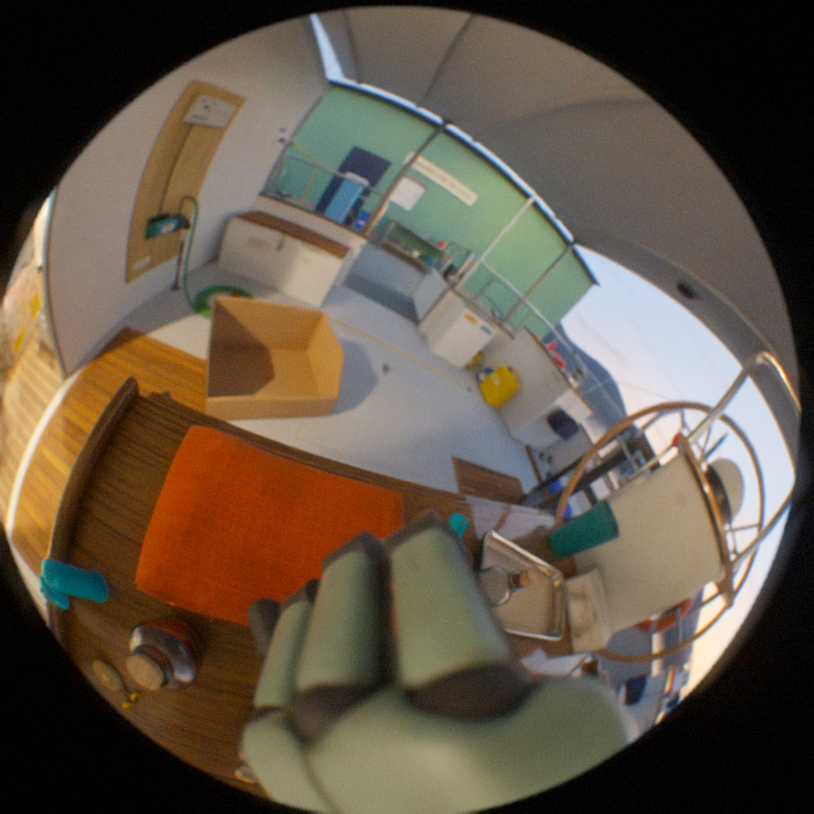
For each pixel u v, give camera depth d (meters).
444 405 2.003
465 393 2.386
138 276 0.719
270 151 1.094
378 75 0.610
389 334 2.270
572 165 0.773
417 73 0.503
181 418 0.176
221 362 1.059
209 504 0.138
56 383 0.348
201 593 0.097
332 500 0.216
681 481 0.244
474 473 1.659
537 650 0.201
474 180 4.197
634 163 0.318
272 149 1.091
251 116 0.555
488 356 3.028
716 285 0.358
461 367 2.709
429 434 1.651
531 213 4.655
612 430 0.707
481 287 6.458
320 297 1.823
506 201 4.517
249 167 1.049
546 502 1.138
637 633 0.793
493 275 6.151
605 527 0.283
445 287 2.474
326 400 1.149
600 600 0.249
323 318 1.300
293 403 1.052
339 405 1.362
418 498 0.281
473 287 6.461
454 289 2.420
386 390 1.690
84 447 0.083
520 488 1.892
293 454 0.257
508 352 2.824
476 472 1.679
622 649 0.808
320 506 0.206
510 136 0.908
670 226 0.457
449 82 0.525
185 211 0.783
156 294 0.992
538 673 0.172
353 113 2.776
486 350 2.962
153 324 0.893
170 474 0.137
